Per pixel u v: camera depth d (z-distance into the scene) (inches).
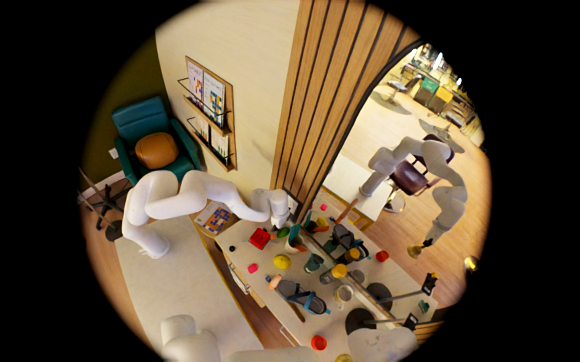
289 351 11.44
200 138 57.73
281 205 28.18
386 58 14.10
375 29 13.31
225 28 27.45
